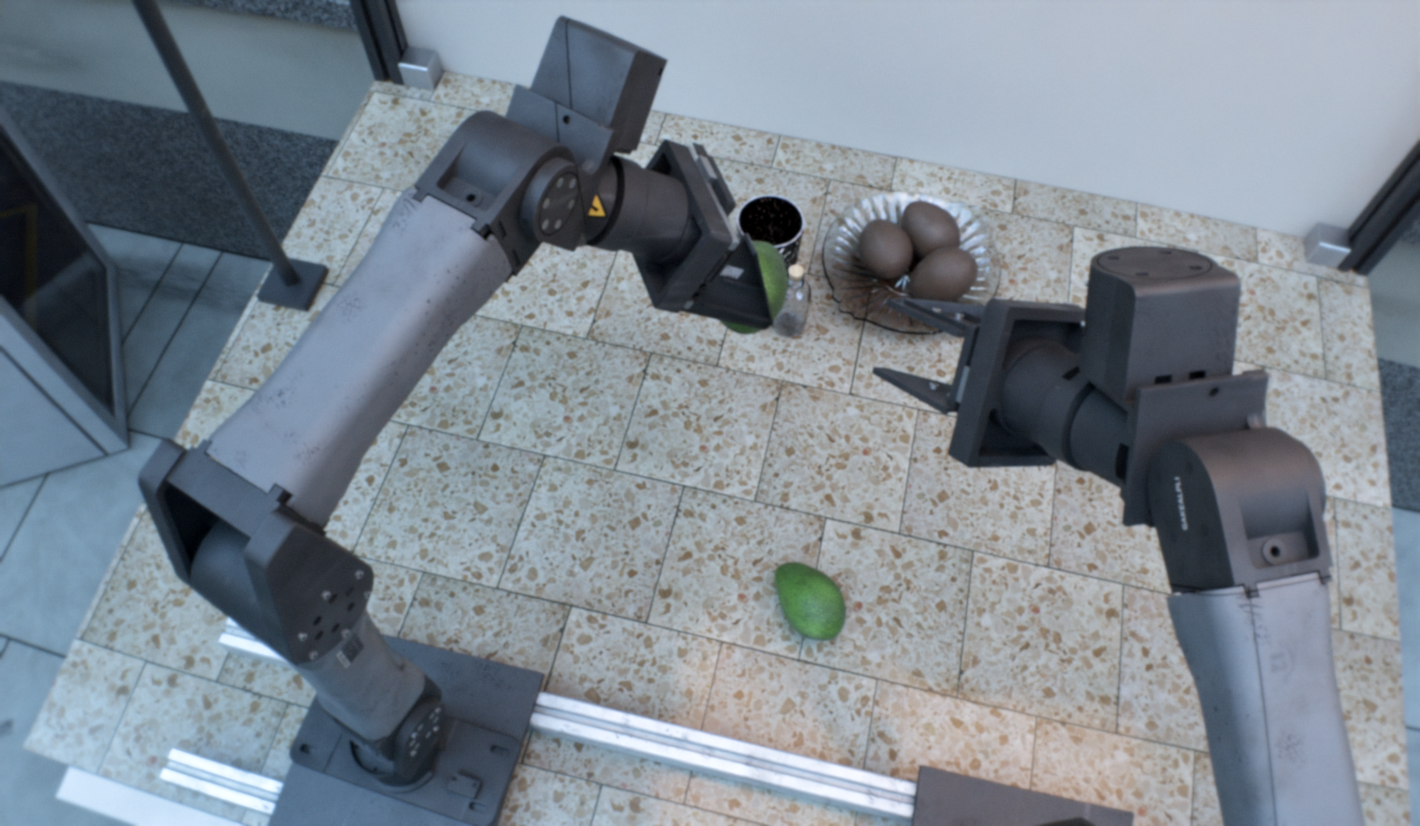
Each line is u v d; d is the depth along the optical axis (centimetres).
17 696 173.5
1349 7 94.4
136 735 89.6
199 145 190.9
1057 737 92.1
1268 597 42.8
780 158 125.8
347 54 160.4
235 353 109.8
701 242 64.9
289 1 146.8
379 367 50.2
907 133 122.8
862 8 109.0
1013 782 90.0
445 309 52.5
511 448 105.0
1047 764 90.9
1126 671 95.2
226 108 179.3
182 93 87.5
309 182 193.1
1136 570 100.3
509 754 85.7
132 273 219.4
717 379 109.8
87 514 191.3
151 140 193.0
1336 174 112.3
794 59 117.0
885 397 109.3
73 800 86.7
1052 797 86.0
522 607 96.7
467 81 130.8
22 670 175.9
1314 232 119.0
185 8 159.1
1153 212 123.1
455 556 99.1
